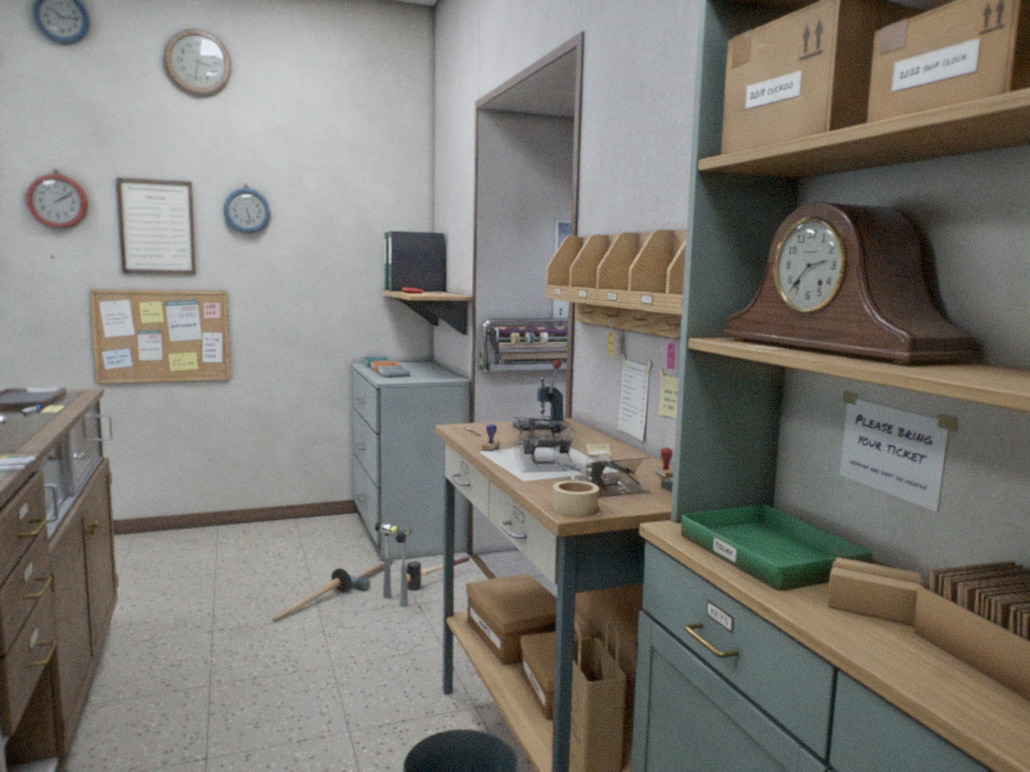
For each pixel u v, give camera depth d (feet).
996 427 3.646
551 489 5.627
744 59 4.230
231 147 12.412
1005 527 3.620
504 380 11.898
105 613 8.776
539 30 8.886
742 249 4.782
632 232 6.820
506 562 11.873
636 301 6.151
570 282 7.335
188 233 12.372
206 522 13.155
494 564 11.782
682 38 6.124
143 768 6.879
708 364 4.825
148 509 12.818
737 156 4.220
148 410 12.582
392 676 8.508
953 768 2.805
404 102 13.261
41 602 5.940
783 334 4.202
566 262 7.913
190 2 11.893
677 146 6.246
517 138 11.374
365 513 12.749
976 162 3.696
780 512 4.791
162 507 12.891
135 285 12.231
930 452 3.991
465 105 11.708
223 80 12.097
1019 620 2.995
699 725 4.401
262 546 12.324
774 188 4.796
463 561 11.406
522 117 11.351
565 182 11.748
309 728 7.523
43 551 6.056
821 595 3.868
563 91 9.929
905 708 2.980
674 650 4.600
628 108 6.983
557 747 5.231
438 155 13.300
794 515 4.995
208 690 8.153
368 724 7.609
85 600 7.687
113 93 11.719
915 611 3.535
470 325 11.857
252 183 12.606
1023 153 3.477
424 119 13.425
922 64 3.180
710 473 4.961
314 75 12.685
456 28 12.016
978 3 2.927
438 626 9.714
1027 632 2.956
